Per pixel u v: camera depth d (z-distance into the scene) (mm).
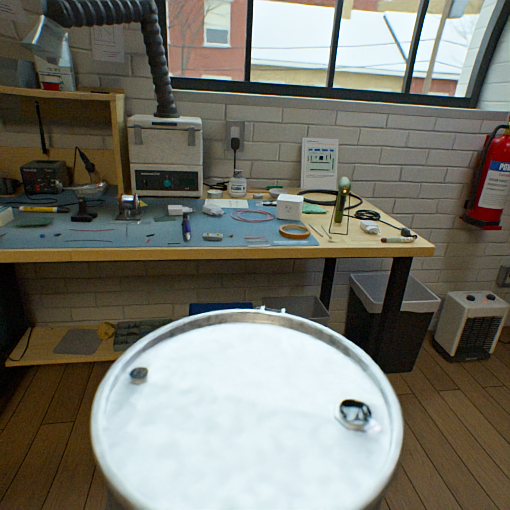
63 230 1002
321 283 1885
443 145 1684
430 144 1672
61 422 1417
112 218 1111
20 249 884
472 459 1382
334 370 689
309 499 469
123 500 437
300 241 1033
